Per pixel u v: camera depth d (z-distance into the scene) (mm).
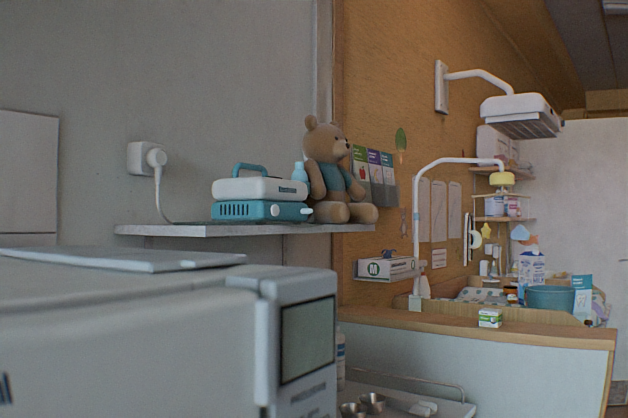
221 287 424
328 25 1623
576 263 3410
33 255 586
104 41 947
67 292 344
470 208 2906
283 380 435
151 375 320
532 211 3582
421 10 2301
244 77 1283
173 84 1090
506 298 2235
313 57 1539
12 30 780
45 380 259
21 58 803
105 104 951
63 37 872
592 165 3364
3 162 776
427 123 2347
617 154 3269
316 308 479
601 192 3328
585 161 3390
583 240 3388
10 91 790
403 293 2069
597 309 2021
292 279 451
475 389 1330
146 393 317
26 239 811
